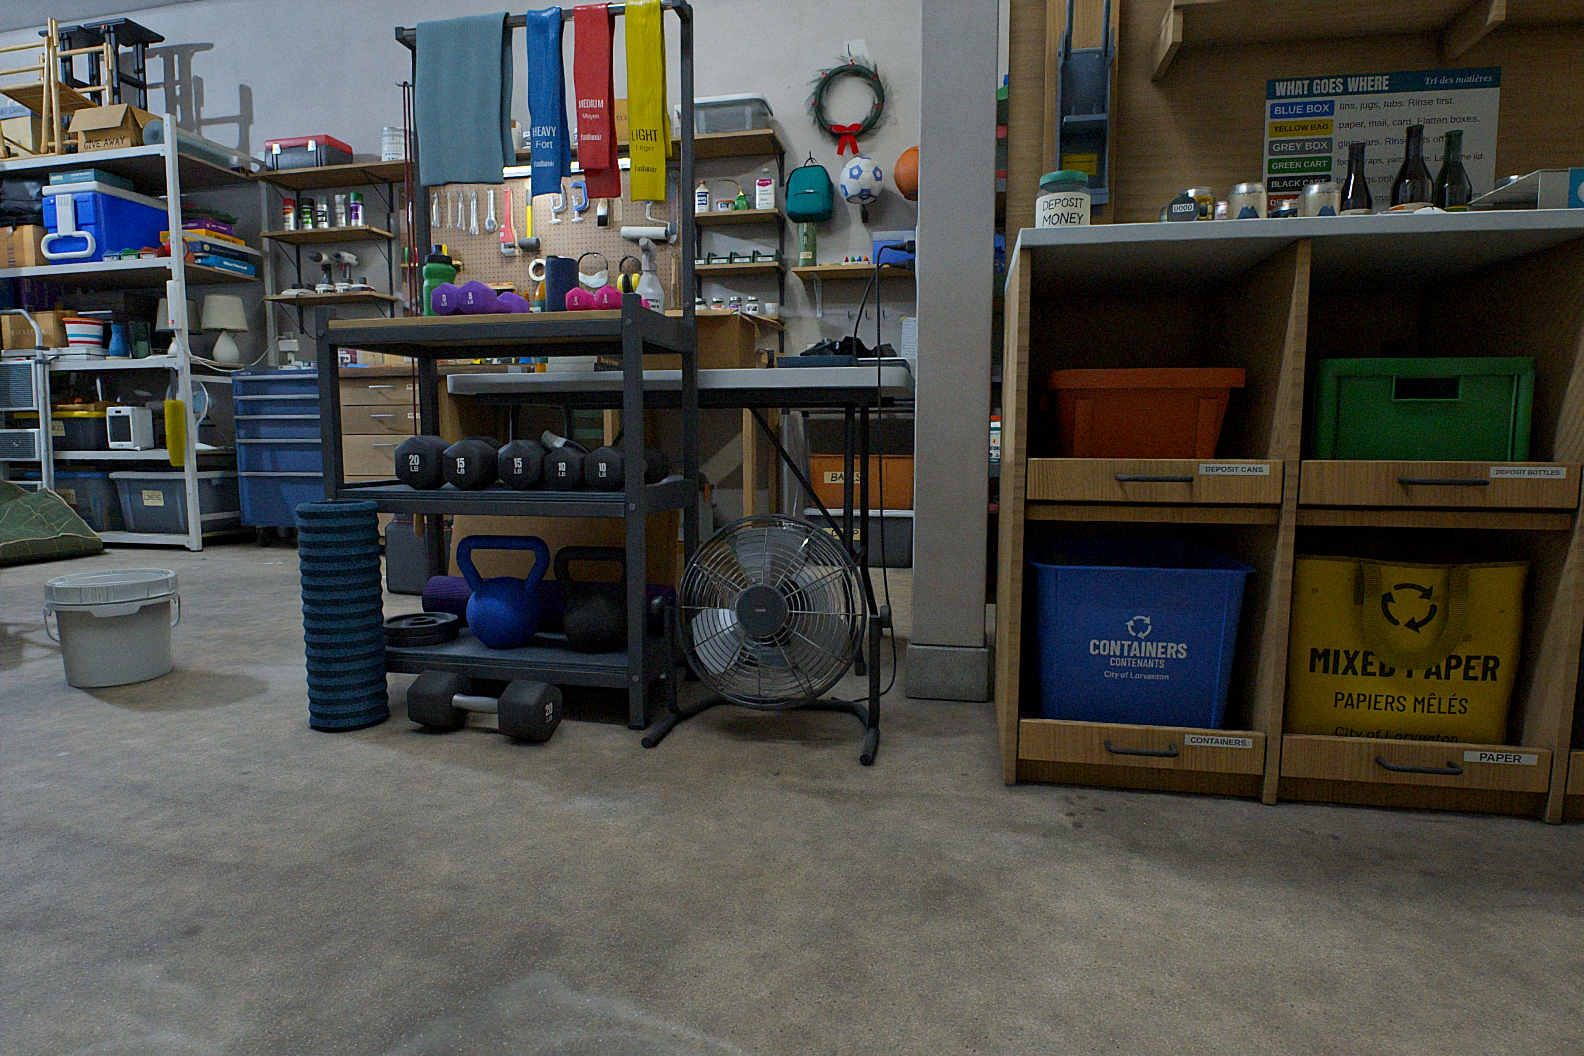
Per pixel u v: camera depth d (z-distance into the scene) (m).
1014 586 1.375
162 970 0.906
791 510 4.357
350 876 1.112
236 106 4.777
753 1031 0.823
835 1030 0.824
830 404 2.443
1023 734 1.397
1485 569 1.286
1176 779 1.381
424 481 1.755
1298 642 1.353
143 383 5.102
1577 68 1.553
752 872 1.130
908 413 4.186
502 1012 0.848
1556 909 1.019
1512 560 1.321
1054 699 1.432
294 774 1.452
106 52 4.510
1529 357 1.234
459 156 1.942
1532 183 1.260
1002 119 1.905
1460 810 1.298
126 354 4.490
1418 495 1.241
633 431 1.627
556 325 1.636
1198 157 1.704
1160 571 1.363
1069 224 1.376
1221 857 1.164
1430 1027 0.816
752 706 1.626
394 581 3.143
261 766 1.486
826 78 4.056
